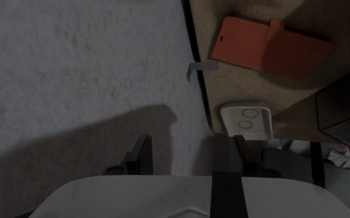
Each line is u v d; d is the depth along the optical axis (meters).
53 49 0.141
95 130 0.184
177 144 0.388
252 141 2.038
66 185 0.081
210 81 0.453
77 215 0.066
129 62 0.225
